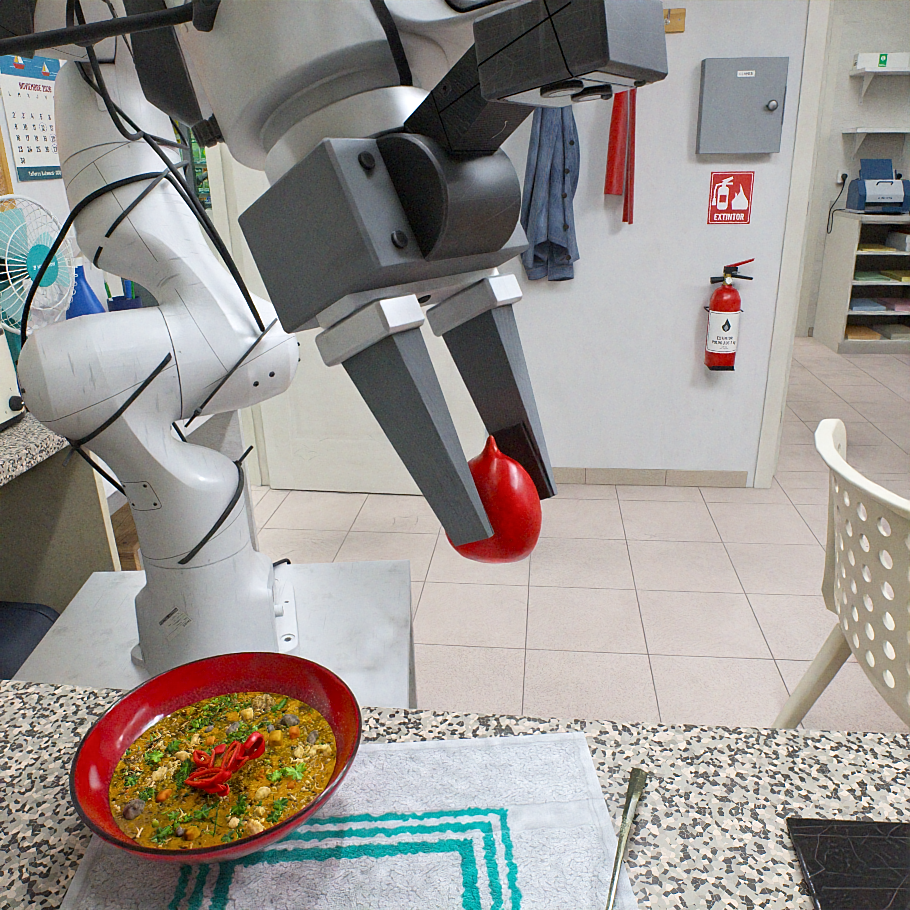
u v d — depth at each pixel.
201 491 0.720
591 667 2.002
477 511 0.263
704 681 1.933
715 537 2.659
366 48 0.241
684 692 1.896
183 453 0.725
